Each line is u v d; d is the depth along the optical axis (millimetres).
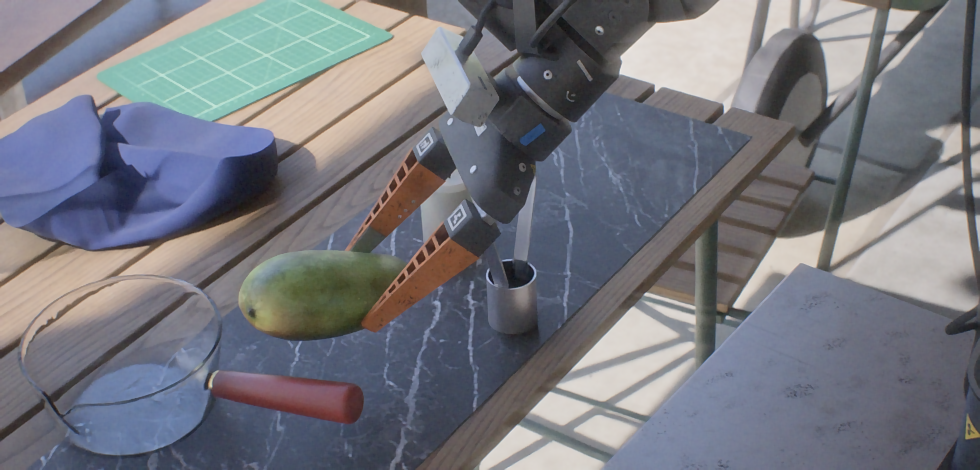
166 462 1004
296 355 1099
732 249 1644
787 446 1011
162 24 2858
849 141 1754
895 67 2929
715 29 3092
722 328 2249
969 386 937
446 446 1011
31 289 1183
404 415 1038
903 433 1014
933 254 2384
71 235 1213
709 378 1076
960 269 2346
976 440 929
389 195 1054
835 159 2643
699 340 1477
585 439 2053
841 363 1082
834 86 2869
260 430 1030
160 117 1404
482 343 1103
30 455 1014
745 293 2320
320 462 1000
